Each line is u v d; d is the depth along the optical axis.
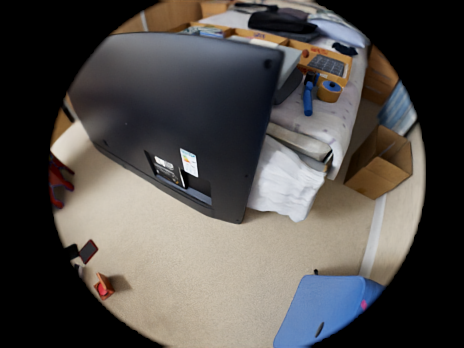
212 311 0.713
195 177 0.756
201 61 0.368
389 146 0.967
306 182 0.545
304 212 0.670
